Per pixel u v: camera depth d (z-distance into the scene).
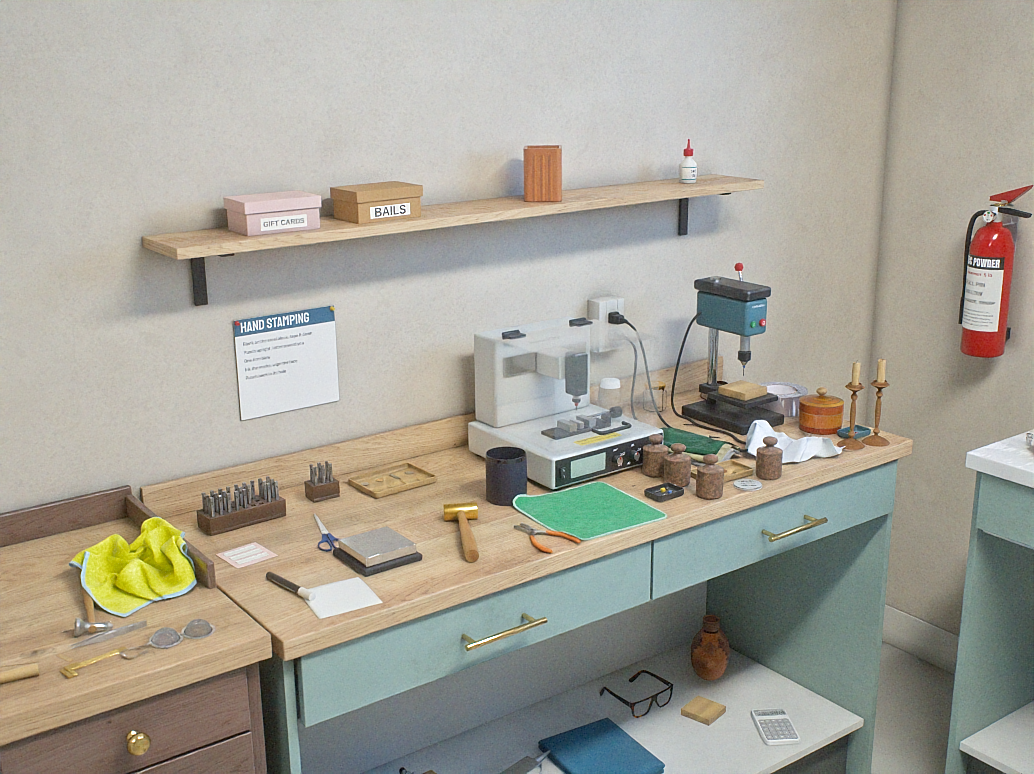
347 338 2.498
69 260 2.132
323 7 2.304
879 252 3.452
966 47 3.122
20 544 2.174
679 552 2.363
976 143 3.147
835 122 3.226
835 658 2.990
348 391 2.528
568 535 2.211
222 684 1.825
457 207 2.496
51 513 2.199
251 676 1.874
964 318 3.133
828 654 3.006
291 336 2.416
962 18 3.117
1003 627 2.850
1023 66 3.007
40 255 2.101
